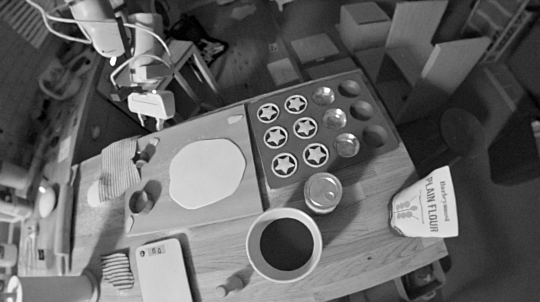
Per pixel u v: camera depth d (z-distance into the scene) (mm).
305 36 2039
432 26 1069
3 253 518
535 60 1179
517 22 1192
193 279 483
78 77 913
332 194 414
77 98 893
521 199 1111
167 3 2007
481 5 1281
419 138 1450
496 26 1237
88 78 942
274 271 428
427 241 434
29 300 291
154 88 893
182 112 1889
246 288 460
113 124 1079
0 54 710
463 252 1092
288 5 2325
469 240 1111
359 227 478
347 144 561
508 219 1088
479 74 1577
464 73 973
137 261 501
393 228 436
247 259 488
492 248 1048
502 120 1371
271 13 2295
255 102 636
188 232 534
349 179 526
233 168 564
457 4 2023
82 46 1119
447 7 2011
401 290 1033
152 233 541
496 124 1370
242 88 1878
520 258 962
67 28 1204
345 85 631
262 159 562
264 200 539
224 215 523
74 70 1005
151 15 456
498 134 1336
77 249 558
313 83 658
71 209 609
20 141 824
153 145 645
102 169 664
